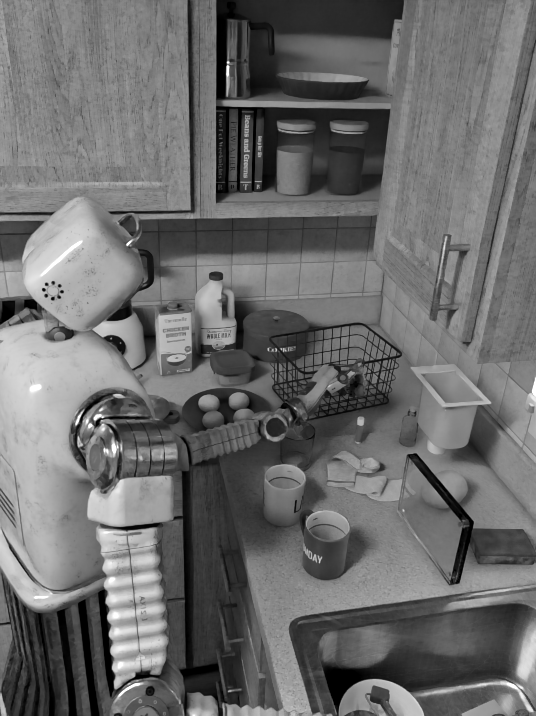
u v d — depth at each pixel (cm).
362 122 172.7
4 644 177.1
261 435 141.6
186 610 188.4
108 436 83.4
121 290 85.9
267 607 118.2
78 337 95.7
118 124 151.0
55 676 109.9
